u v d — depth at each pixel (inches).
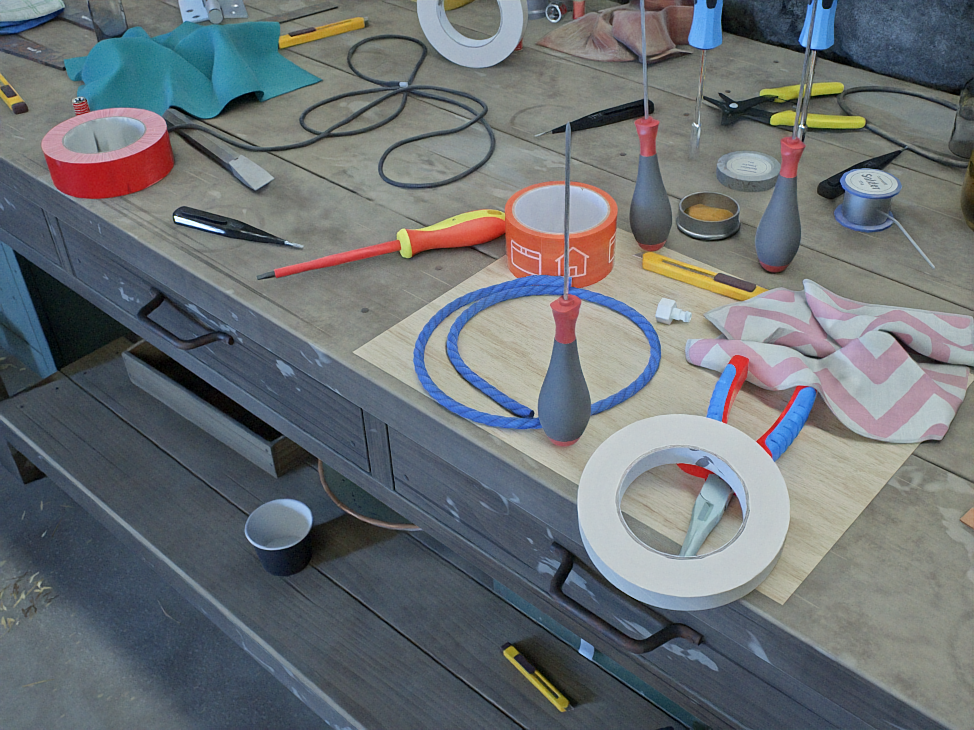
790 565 25.62
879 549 25.95
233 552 63.08
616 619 32.58
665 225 35.52
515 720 53.82
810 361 30.64
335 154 42.87
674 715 53.53
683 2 51.53
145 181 41.05
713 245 36.76
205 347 43.78
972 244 36.30
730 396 28.78
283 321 34.09
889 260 35.70
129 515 65.70
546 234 33.87
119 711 63.98
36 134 45.13
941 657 23.50
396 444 36.69
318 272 36.23
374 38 51.86
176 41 49.62
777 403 30.21
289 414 41.41
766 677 28.87
